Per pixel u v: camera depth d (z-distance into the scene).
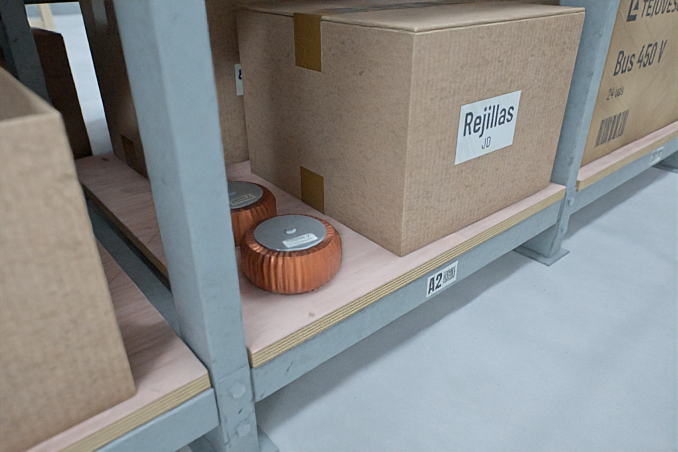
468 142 0.504
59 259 0.278
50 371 0.299
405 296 0.504
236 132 0.717
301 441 0.453
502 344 0.566
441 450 0.445
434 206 0.508
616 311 0.619
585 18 0.582
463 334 0.582
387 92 0.446
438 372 0.528
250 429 0.409
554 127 0.609
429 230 0.518
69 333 0.298
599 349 0.559
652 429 0.464
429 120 0.453
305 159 0.585
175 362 0.375
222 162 0.308
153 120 0.299
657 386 0.510
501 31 0.472
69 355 0.303
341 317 0.443
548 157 0.627
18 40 0.610
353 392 0.504
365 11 0.519
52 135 0.253
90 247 0.287
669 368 0.533
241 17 0.600
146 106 0.301
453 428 0.465
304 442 0.452
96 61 0.688
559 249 0.731
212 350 0.359
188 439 0.376
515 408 0.486
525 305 0.630
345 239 0.539
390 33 0.422
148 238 0.542
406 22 0.431
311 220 0.480
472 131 0.501
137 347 0.390
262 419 0.475
